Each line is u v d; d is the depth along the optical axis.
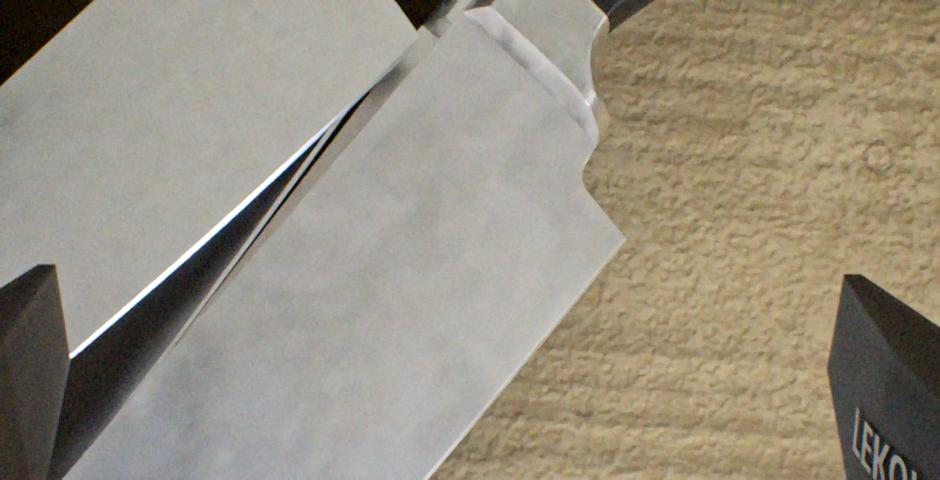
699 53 0.272
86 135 0.232
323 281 0.222
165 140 0.231
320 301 0.222
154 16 0.235
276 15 0.234
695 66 0.272
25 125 0.233
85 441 0.224
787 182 0.269
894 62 0.273
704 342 0.264
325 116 0.230
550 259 0.228
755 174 0.269
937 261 0.268
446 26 0.241
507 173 0.228
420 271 0.225
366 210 0.224
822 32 0.274
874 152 0.270
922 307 0.266
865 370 0.118
